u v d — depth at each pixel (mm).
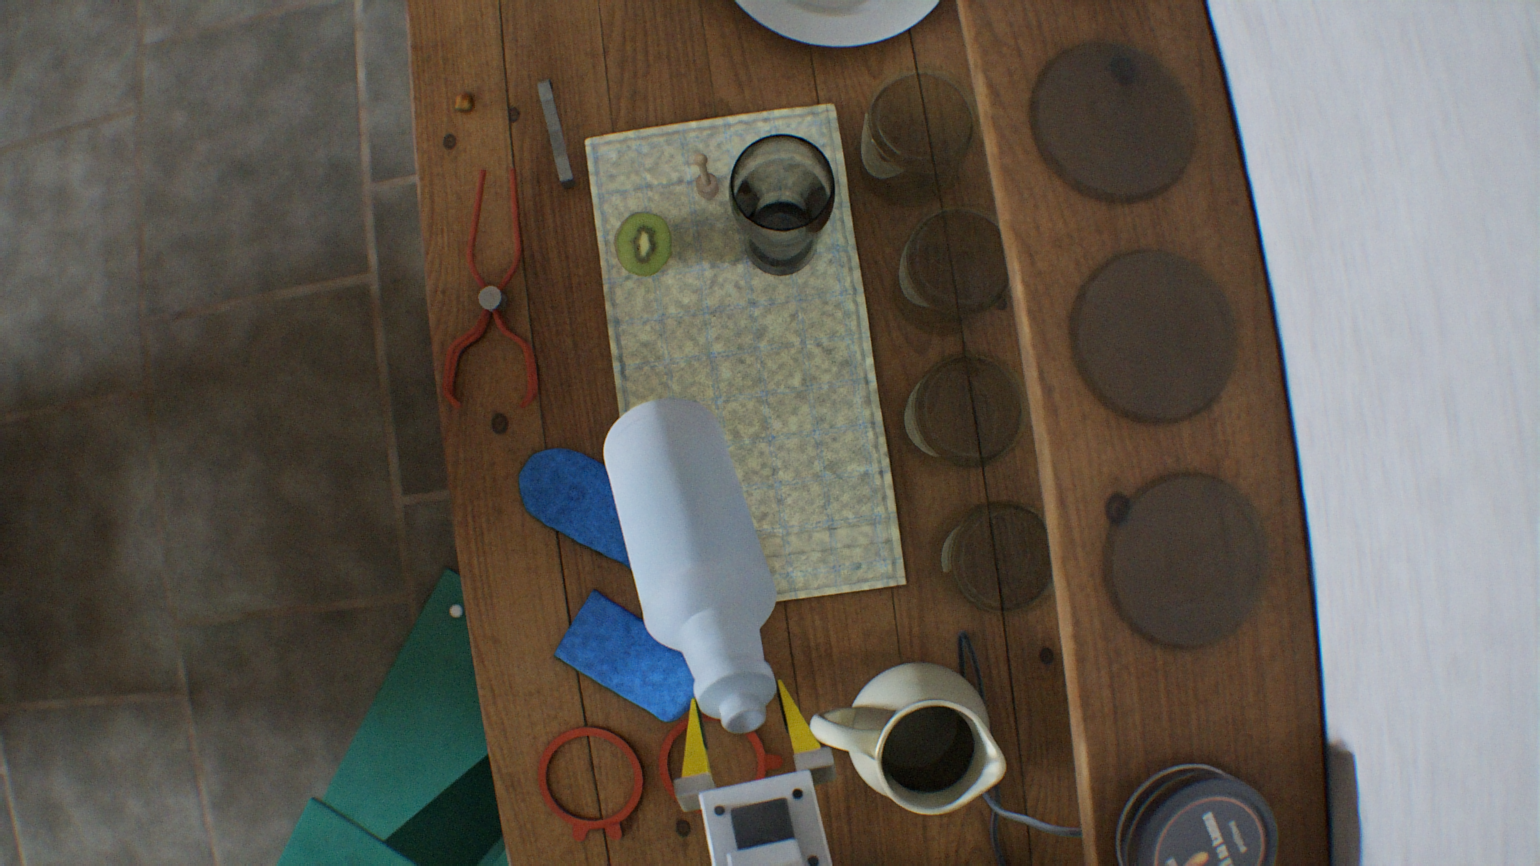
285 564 1977
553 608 1177
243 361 1991
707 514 819
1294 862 672
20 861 1953
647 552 815
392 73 2010
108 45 2016
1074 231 687
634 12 1200
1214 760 675
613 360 1182
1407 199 508
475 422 1184
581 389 1185
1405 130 496
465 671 1957
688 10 1201
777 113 1192
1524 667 453
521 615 1176
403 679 1956
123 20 2018
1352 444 609
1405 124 495
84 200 2003
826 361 1182
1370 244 554
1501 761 474
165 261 1998
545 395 1185
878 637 1175
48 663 1969
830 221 1188
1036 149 689
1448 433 504
